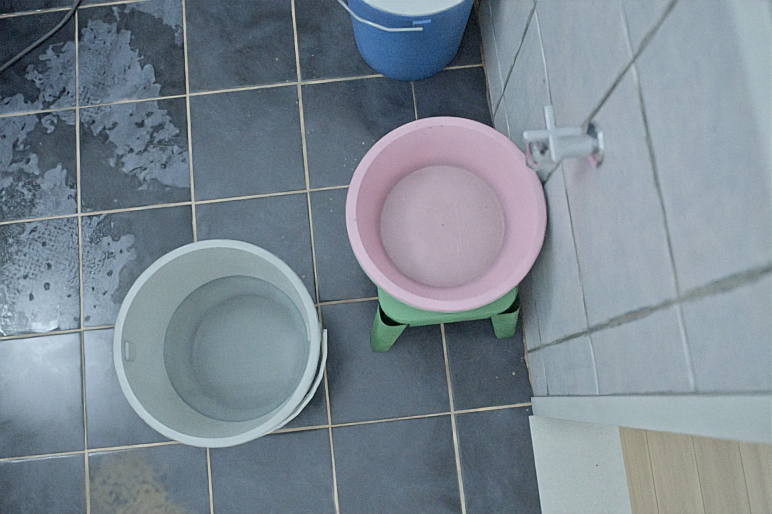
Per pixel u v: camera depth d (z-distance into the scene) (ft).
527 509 3.664
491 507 3.668
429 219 3.224
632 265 2.112
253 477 3.702
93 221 3.971
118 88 4.123
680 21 1.625
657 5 1.738
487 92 4.100
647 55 1.835
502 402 3.770
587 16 2.264
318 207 3.980
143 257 3.929
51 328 3.856
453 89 4.111
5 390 3.792
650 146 1.889
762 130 0.730
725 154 1.489
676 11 1.639
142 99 4.113
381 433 3.742
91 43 4.180
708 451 3.715
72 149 4.053
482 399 3.774
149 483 3.697
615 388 2.389
